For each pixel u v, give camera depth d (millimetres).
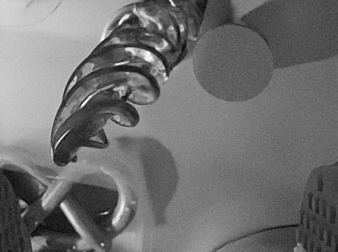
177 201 299
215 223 300
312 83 264
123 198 289
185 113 281
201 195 295
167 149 290
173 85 277
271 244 282
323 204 99
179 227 305
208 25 264
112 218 297
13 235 110
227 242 302
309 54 260
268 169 283
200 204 297
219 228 300
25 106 297
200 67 248
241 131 279
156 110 284
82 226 293
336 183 95
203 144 285
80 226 294
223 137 282
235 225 298
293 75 264
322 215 99
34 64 287
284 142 277
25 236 295
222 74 247
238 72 245
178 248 309
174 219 303
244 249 287
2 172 306
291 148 277
